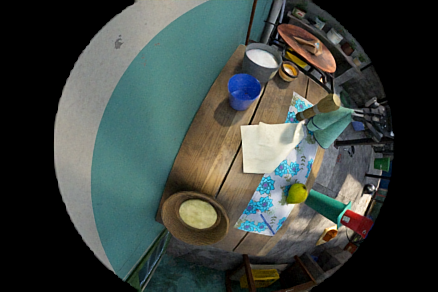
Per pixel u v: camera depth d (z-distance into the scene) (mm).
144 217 252
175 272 755
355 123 1042
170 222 292
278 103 348
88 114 54
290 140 328
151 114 162
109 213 106
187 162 341
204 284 696
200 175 339
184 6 67
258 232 330
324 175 1107
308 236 1070
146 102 138
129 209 170
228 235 331
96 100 58
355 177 1100
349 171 1105
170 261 916
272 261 1055
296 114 339
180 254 1064
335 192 1096
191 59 180
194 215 321
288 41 398
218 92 349
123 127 113
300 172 338
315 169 339
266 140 333
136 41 62
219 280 829
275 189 337
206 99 348
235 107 322
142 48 76
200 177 339
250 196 337
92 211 68
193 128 344
